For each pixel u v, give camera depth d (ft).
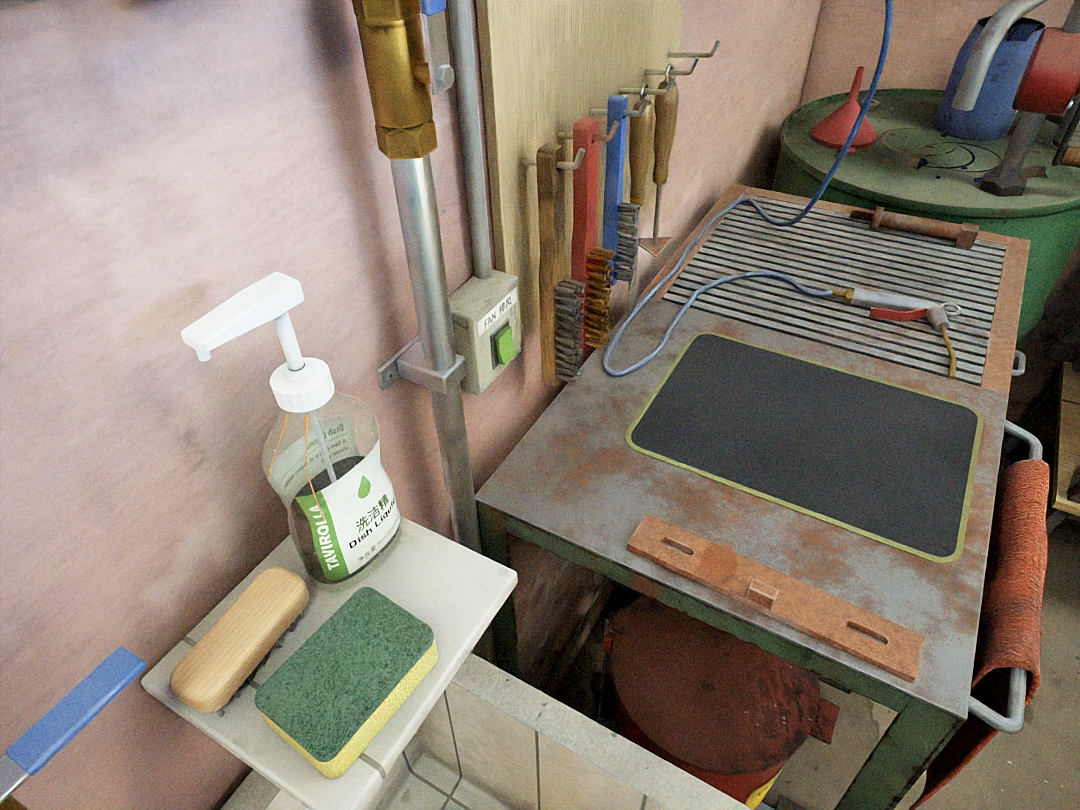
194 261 1.317
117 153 1.136
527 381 2.793
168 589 1.515
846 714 4.660
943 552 2.225
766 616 2.084
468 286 2.116
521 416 2.850
